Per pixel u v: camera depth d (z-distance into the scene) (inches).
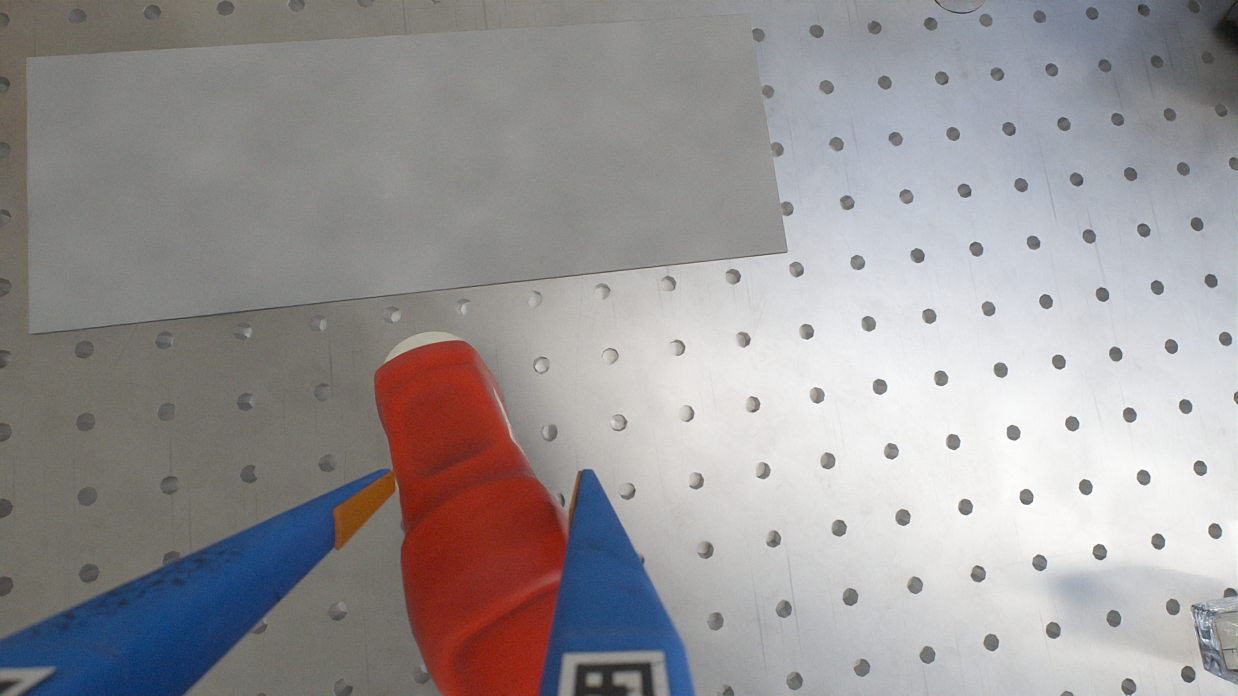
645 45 14.13
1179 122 15.51
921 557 13.35
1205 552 14.04
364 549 12.24
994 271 14.44
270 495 12.19
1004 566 13.52
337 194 12.96
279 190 12.85
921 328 14.06
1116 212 14.98
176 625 2.74
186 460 12.12
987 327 14.23
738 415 13.36
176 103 12.87
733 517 13.06
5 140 12.58
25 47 12.87
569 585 3.09
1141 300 14.73
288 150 12.98
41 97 12.61
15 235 12.36
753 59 14.36
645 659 2.40
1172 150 15.38
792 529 13.15
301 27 13.53
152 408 12.19
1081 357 14.37
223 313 12.47
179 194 12.63
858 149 14.51
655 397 13.23
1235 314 14.94
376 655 12.00
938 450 13.72
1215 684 13.64
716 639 12.69
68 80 12.71
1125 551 13.85
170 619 2.72
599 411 13.07
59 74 12.71
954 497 13.61
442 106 13.45
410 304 12.97
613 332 13.33
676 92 14.06
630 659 2.39
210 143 12.84
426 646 4.17
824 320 13.85
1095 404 14.25
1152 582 13.81
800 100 14.52
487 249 13.13
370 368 12.71
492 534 4.58
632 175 13.68
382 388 7.01
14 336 12.11
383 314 12.89
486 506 4.84
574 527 3.98
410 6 13.85
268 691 11.73
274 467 12.27
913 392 13.84
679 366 13.38
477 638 4.31
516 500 4.96
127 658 2.46
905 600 13.19
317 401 12.52
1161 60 15.74
